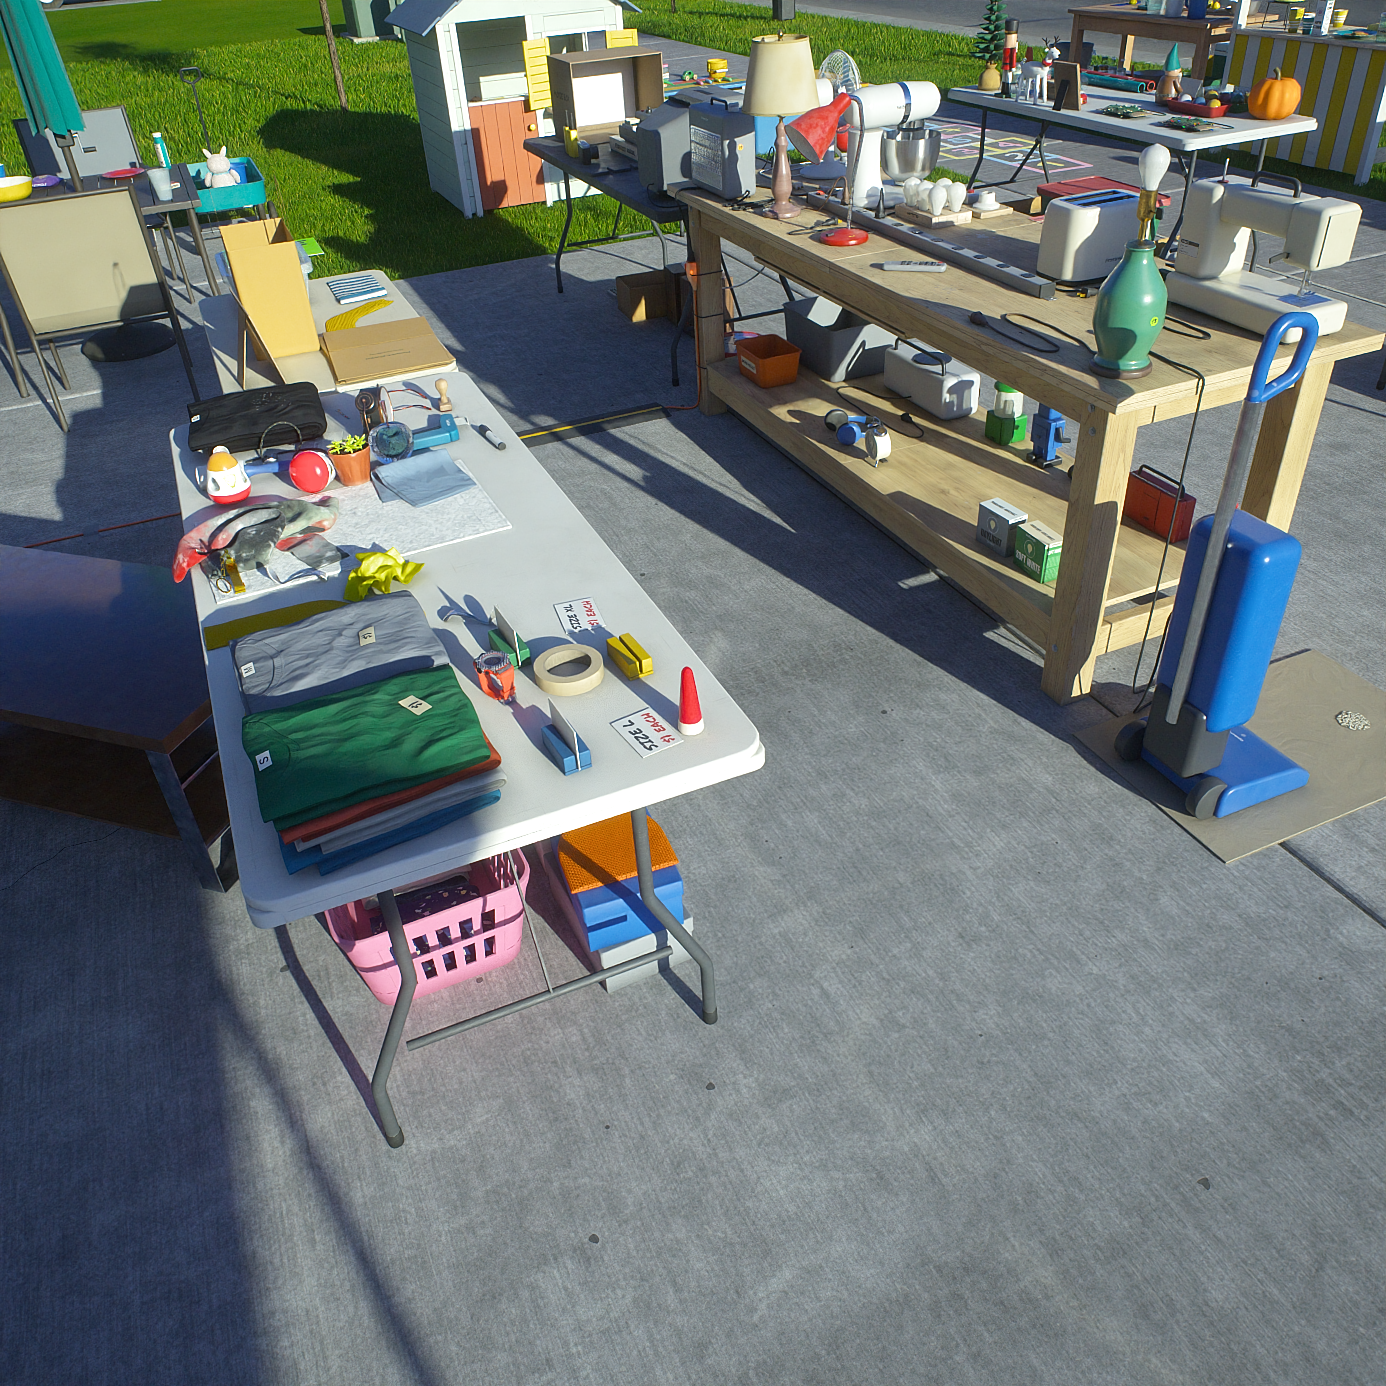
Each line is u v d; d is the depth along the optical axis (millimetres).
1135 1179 1902
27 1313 1820
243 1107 2111
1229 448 4132
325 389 3024
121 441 4763
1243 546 2268
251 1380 1720
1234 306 2652
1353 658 3054
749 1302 1775
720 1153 1983
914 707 2985
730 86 8232
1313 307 2546
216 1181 1991
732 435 4464
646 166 4533
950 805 2672
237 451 2698
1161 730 2593
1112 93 5917
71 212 4421
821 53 12933
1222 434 4231
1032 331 2724
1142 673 3051
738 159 3876
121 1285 1849
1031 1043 2130
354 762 1537
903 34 14049
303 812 1485
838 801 2705
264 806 1482
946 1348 1704
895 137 3865
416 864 1558
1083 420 2575
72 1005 2329
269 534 2245
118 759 2721
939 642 3223
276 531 2257
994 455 3684
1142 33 8169
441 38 6953
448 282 6386
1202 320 2739
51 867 2668
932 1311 1748
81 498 4325
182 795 2386
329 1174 1991
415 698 1647
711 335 4450
